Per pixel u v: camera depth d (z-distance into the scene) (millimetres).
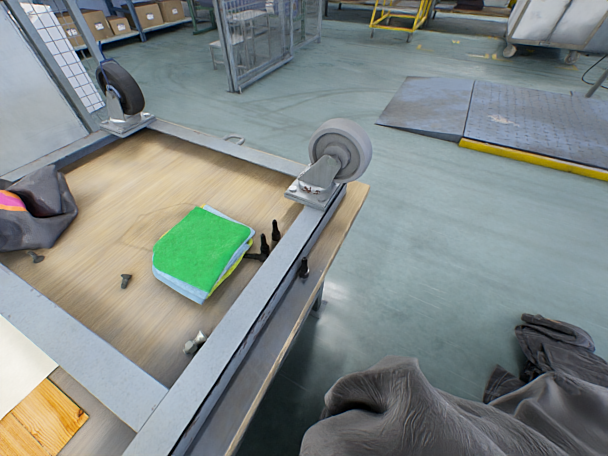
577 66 2878
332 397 511
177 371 305
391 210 1362
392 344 915
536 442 428
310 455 433
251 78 2459
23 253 417
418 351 900
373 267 1127
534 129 1815
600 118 1926
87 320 345
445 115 1980
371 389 461
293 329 340
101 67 502
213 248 373
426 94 2293
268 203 497
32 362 309
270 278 347
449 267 1129
